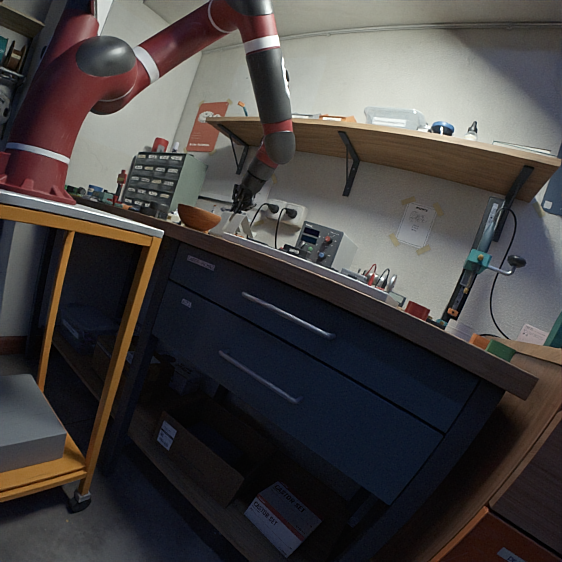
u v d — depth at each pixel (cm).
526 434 25.1
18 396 82.6
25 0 120.4
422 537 36.5
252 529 76.1
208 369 70.1
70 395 143.5
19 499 82.8
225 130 116.4
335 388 49.2
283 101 63.3
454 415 34.9
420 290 82.5
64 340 151.9
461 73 63.7
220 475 82.5
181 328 76.2
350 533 89.5
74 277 165.6
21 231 134.9
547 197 52.5
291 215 109.3
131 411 94.9
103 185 151.1
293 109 110.8
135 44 121.4
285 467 107.4
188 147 155.1
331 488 102.6
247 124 103.3
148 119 147.7
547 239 53.9
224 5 53.1
